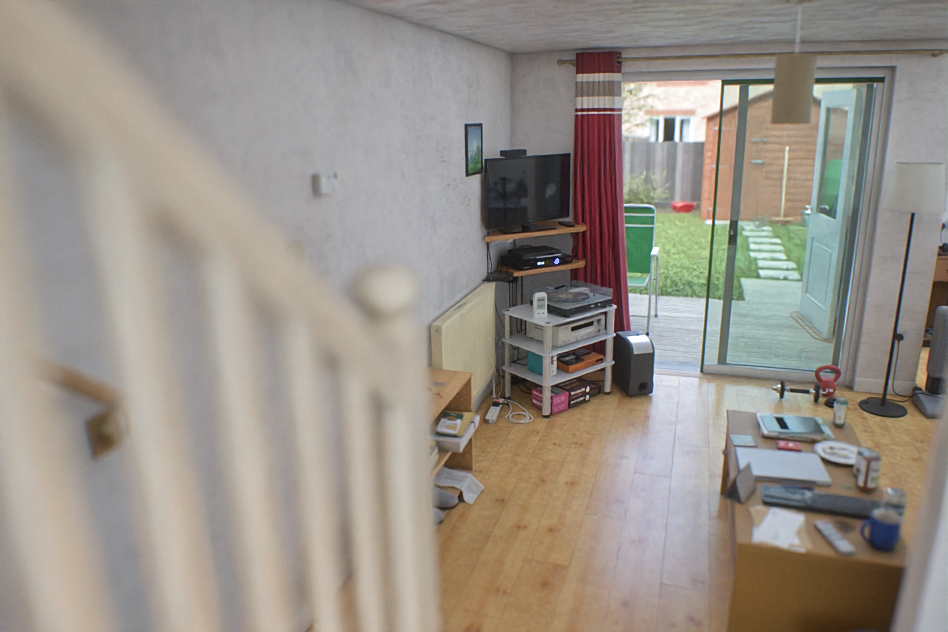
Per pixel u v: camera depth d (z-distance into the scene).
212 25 1.818
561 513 3.224
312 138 2.342
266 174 2.106
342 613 0.839
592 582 2.734
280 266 0.653
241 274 0.606
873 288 4.322
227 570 2.048
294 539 2.408
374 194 2.827
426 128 3.310
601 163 4.500
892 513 2.168
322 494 0.772
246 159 2.006
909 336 4.318
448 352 3.586
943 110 3.929
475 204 4.127
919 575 1.147
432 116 3.372
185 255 0.588
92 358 1.523
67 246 1.439
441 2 2.525
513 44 4.048
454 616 2.564
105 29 1.486
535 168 4.380
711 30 3.483
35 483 0.419
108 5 1.487
